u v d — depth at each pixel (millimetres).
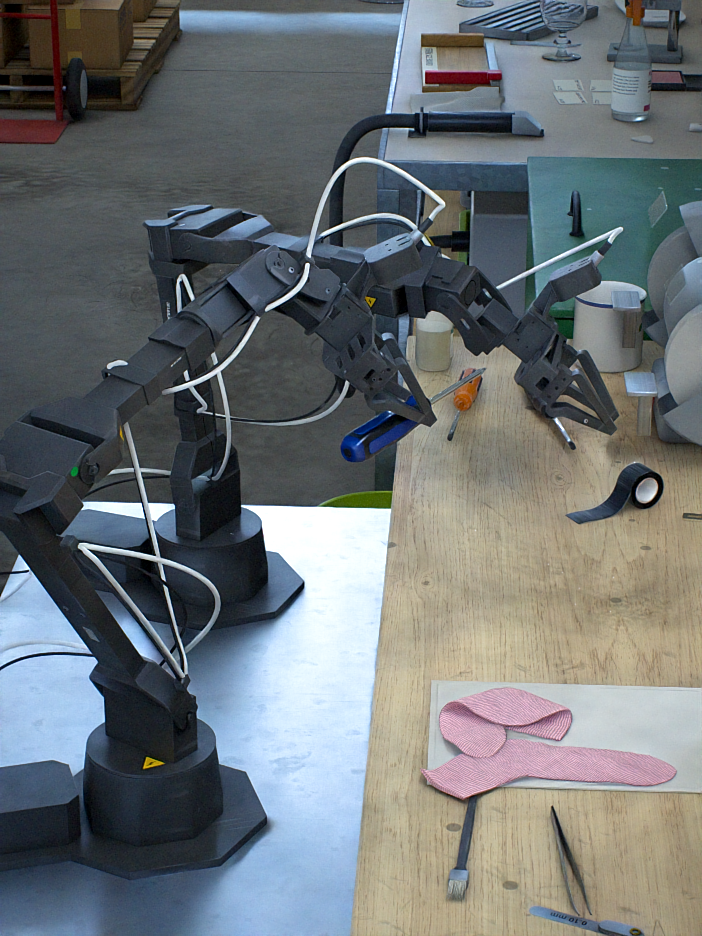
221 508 2570
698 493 2410
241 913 2010
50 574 1942
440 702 1981
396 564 2245
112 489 4561
